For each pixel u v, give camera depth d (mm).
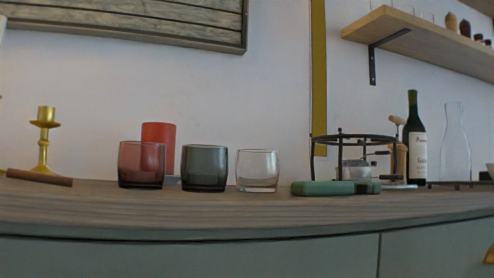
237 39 838
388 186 512
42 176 358
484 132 1239
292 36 932
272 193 488
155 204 317
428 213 445
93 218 295
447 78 1169
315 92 936
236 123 850
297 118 913
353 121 981
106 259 317
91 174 718
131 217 307
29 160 670
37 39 693
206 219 333
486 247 536
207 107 827
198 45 805
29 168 668
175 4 786
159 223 316
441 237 487
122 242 333
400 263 451
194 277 347
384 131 1022
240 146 849
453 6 1242
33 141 676
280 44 915
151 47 790
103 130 736
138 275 327
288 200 370
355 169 719
